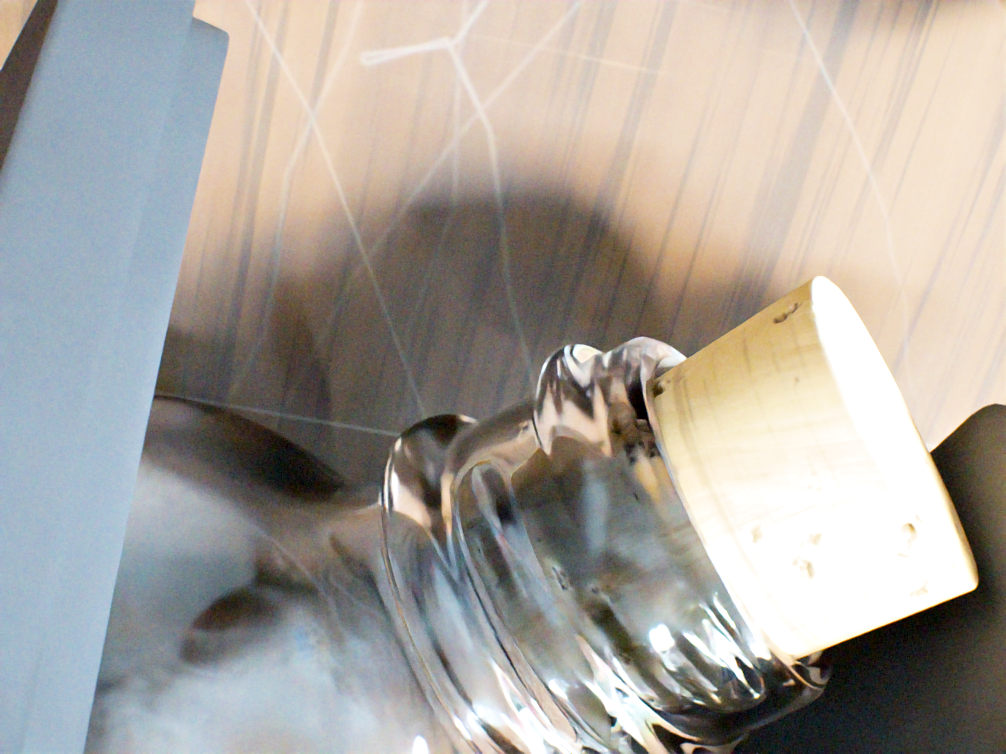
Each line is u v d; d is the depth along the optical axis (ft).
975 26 0.323
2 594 0.182
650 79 0.328
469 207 0.342
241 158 0.336
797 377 0.272
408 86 0.329
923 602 0.279
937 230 0.345
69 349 0.205
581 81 0.329
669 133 0.334
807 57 0.326
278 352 0.358
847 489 0.267
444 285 0.350
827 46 0.325
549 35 0.324
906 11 0.321
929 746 0.286
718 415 0.277
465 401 0.364
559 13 0.322
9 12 0.320
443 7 0.321
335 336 0.356
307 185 0.339
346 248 0.346
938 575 0.273
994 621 0.284
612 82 0.329
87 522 0.198
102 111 0.228
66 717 0.183
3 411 0.195
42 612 0.184
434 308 0.353
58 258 0.211
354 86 0.329
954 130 0.334
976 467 0.303
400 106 0.331
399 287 0.351
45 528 0.190
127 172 0.225
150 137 0.230
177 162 0.236
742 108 0.331
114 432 0.207
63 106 0.226
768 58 0.326
